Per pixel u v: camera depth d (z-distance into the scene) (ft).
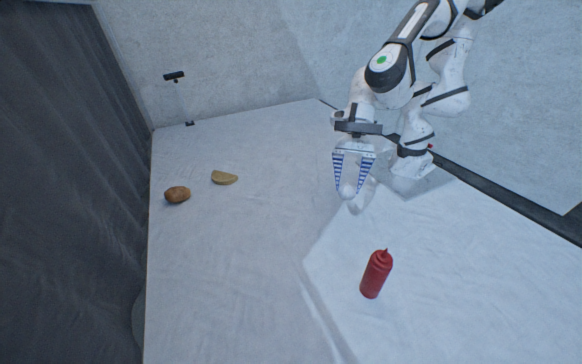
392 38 1.754
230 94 5.580
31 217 1.238
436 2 1.708
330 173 3.498
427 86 2.597
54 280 1.233
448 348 1.707
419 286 2.082
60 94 1.818
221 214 2.876
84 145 1.991
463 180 3.286
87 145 2.033
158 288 2.139
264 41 5.258
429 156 3.255
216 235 2.614
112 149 2.664
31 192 1.254
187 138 4.575
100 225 1.768
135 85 4.339
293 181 3.367
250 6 4.750
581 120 5.001
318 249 2.426
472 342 1.733
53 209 1.368
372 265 1.727
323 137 4.440
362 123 1.894
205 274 2.237
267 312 1.944
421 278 2.141
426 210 2.828
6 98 1.288
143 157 3.807
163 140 4.537
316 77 6.419
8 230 1.078
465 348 1.704
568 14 4.722
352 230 2.614
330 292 2.063
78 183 1.716
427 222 2.676
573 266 2.192
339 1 5.532
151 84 4.718
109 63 3.618
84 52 2.722
